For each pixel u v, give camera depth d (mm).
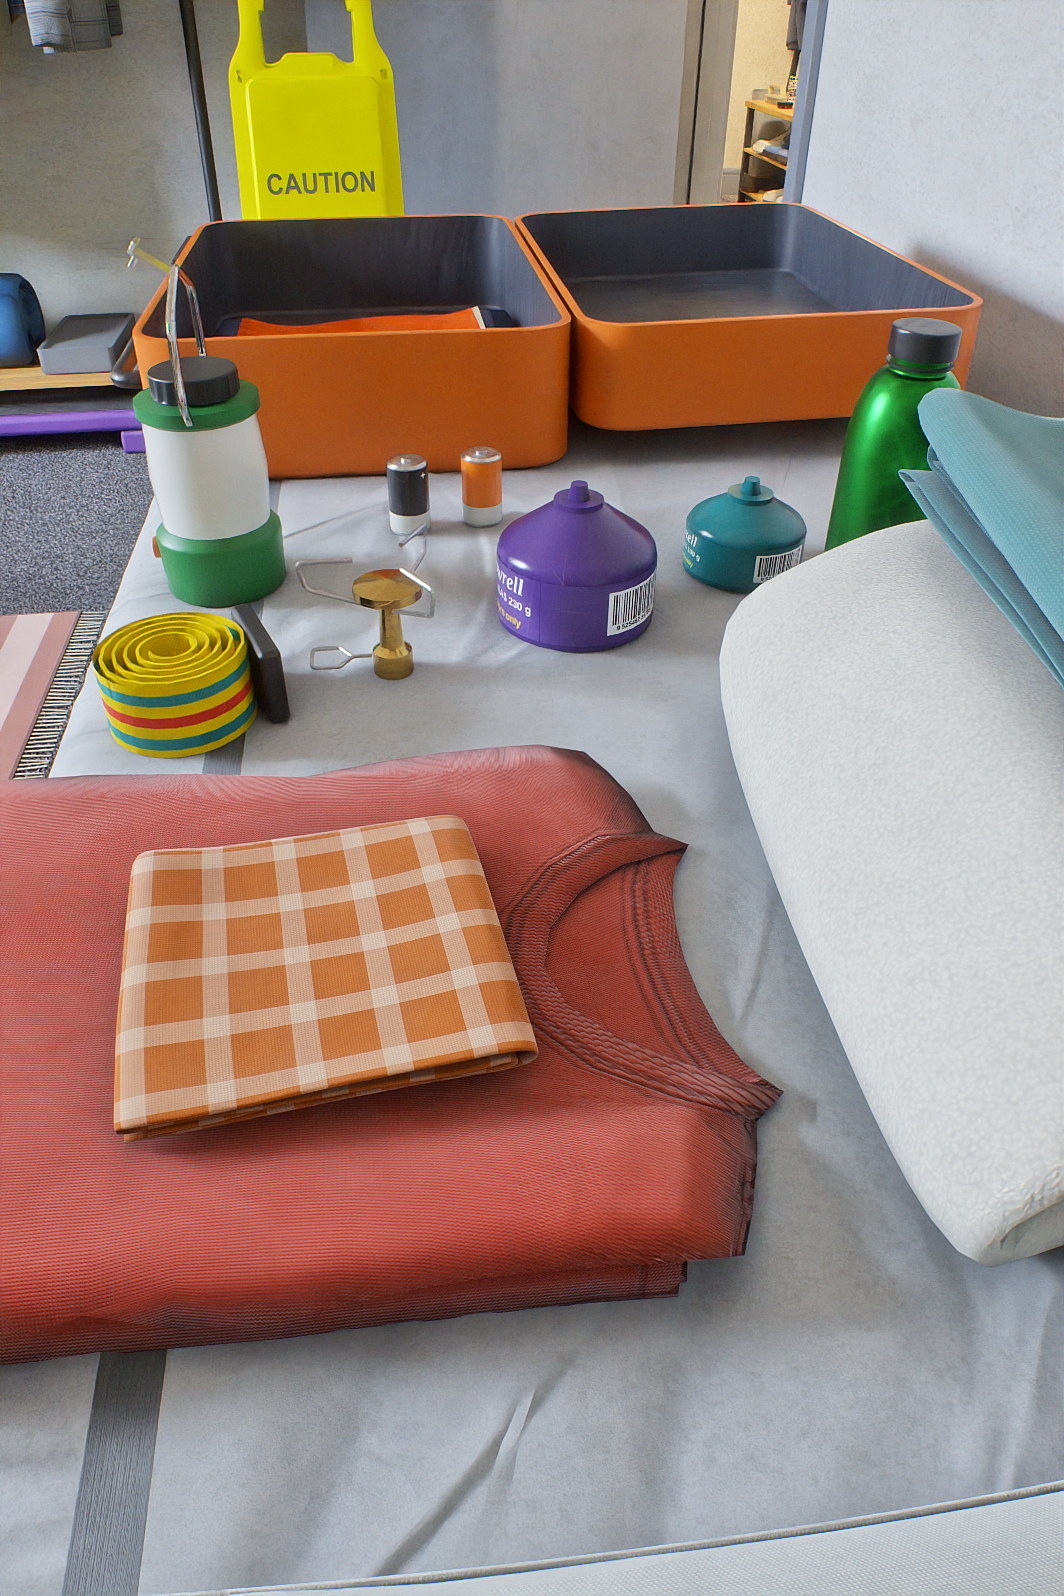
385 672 690
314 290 1354
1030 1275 382
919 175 1389
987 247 1247
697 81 2437
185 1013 429
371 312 1375
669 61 2359
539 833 547
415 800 555
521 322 1216
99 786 562
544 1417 342
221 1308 348
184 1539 312
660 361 933
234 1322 348
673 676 701
